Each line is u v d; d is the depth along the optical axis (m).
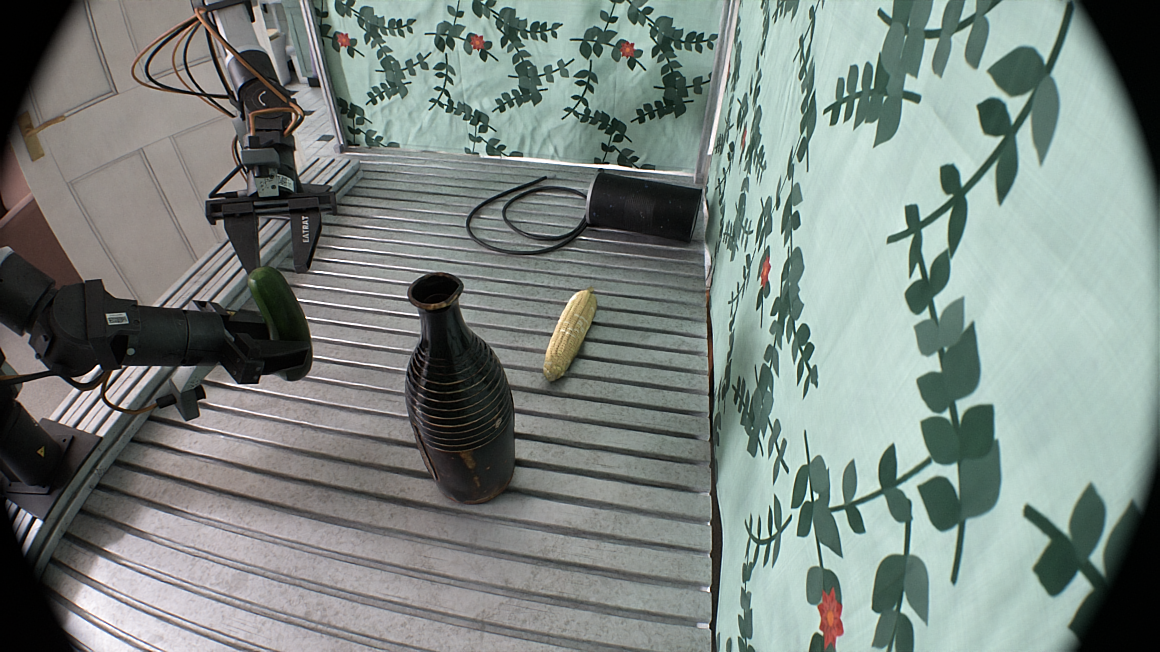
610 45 1.027
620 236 0.994
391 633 0.487
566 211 1.057
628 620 0.502
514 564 0.542
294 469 0.616
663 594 0.521
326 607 0.501
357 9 1.044
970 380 0.178
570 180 1.160
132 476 0.595
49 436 0.543
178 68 1.447
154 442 0.635
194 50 1.466
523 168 1.200
